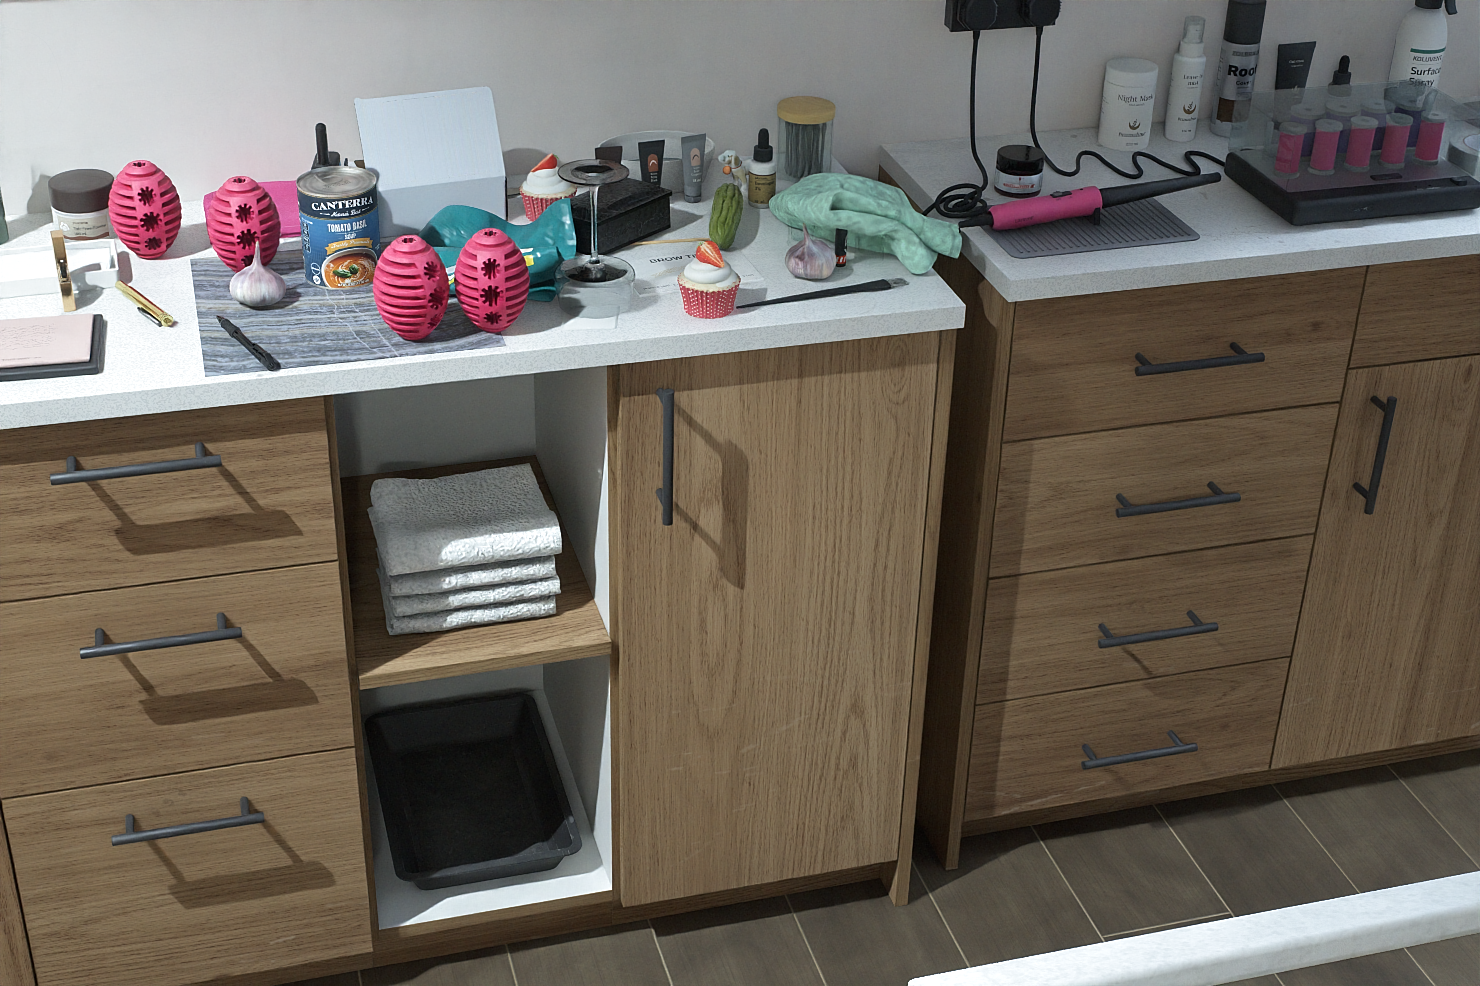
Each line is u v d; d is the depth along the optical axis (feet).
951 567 8.641
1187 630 8.684
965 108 8.901
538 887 8.548
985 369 7.999
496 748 9.339
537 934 8.729
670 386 7.344
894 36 8.639
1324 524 8.791
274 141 8.115
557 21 8.195
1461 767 9.942
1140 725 9.079
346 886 8.060
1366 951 3.134
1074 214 8.050
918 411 7.700
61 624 7.133
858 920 8.890
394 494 8.016
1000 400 7.991
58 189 7.615
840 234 7.643
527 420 9.023
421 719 9.325
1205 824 9.516
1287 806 9.647
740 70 8.520
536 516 7.834
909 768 8.588
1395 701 9.461
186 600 7.225
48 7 7.622
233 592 7.262
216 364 6.878
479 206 7.939
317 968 8.482
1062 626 8.662
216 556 7.171
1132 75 8.696
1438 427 8.698
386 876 8.585
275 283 7.218
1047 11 8.575
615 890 8.553
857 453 7.718
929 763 9.227
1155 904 9.027
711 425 7.475
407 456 8.944
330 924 8.132
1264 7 8.783
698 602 7.854
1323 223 8.209
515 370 7.064
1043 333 7.891
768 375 7.437
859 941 8.775
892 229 7.592
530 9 8.140
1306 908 3.237
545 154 8.462
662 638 7.892
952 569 8.632
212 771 7.614
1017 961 3.121
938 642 8.913
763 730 8.262
